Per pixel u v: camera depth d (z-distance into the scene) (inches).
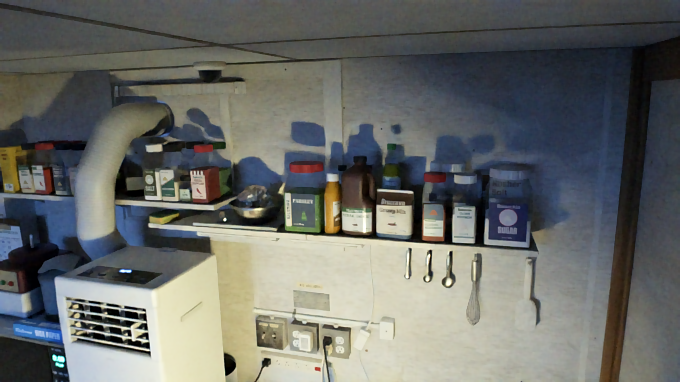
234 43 44.11
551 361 62.36
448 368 66.97
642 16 31.35
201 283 60.50
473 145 60.24
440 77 59.89
